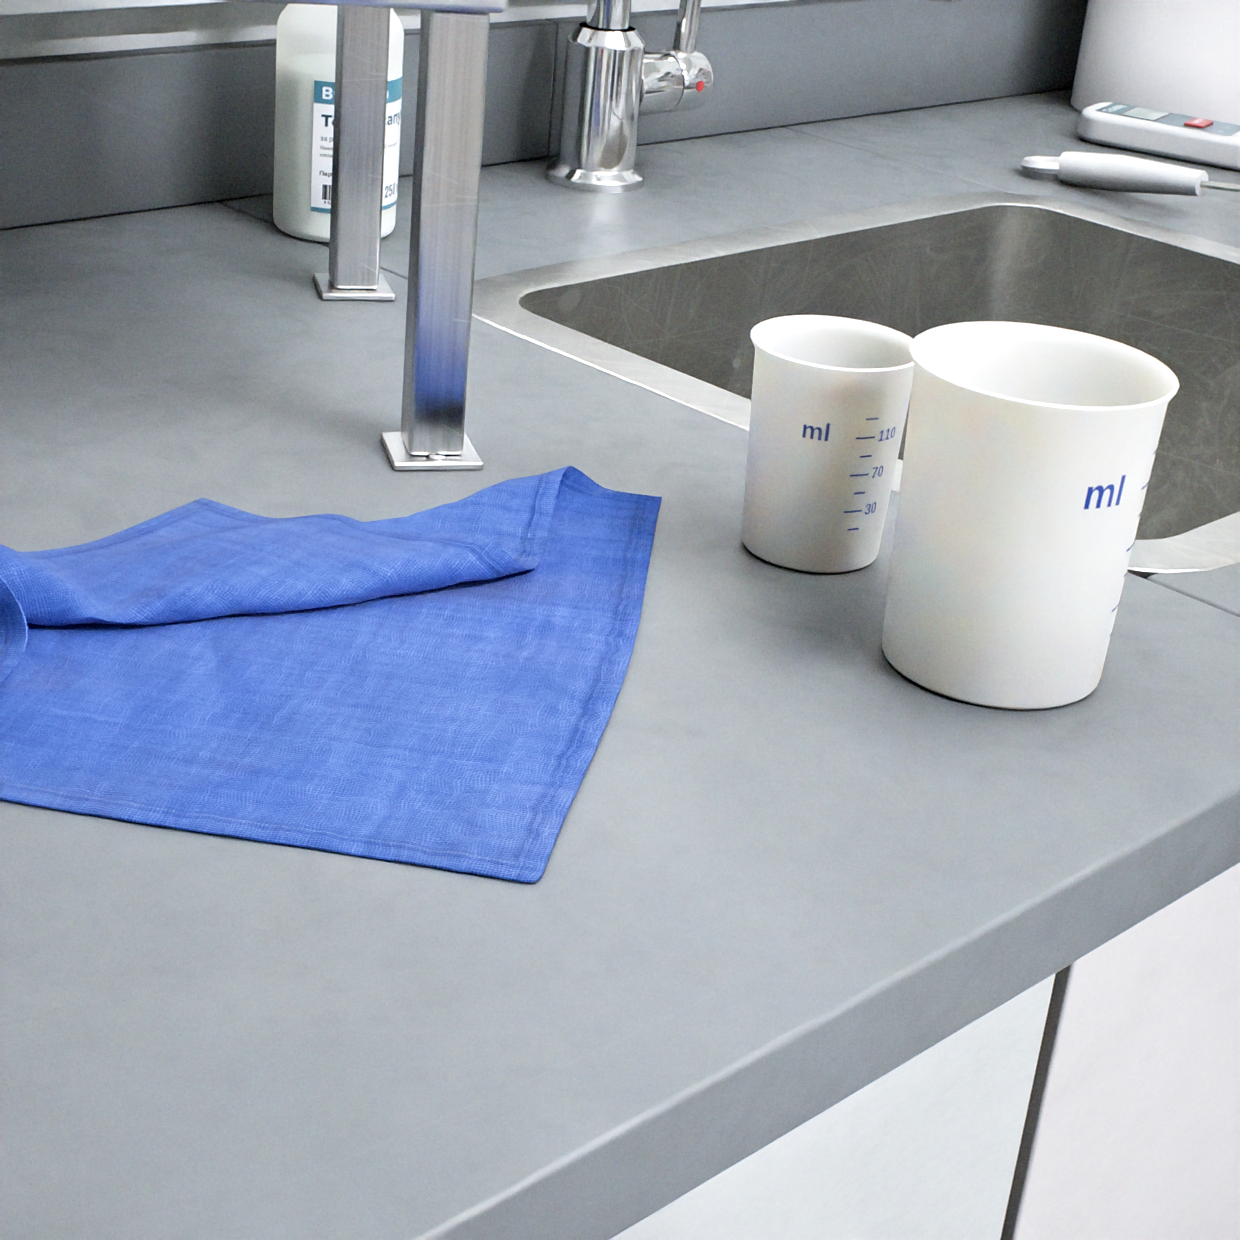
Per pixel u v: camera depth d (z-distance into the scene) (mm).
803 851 539
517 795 550
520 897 509
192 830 522
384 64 894
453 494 736
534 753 571
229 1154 416
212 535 657
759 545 704
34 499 701
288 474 739
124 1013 454
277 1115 428
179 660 602
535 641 633
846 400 671
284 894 501
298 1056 446
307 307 914
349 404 809
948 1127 655
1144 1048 742
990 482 592
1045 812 568
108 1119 423
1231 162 1324
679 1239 566
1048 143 1356
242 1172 412
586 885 516
